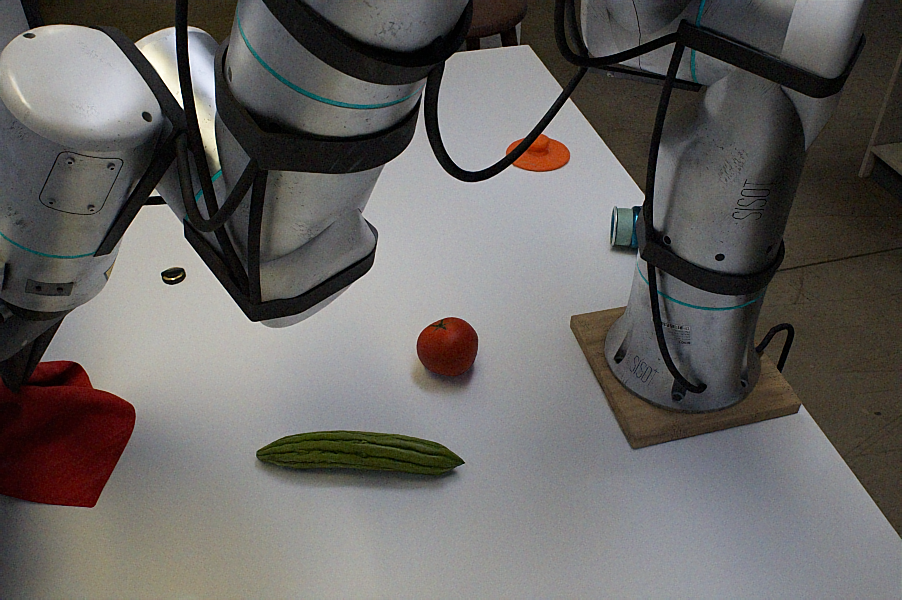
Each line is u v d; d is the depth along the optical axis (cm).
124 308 93.8
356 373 85.3
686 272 69.7
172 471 75.8
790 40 54.4
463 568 67.7
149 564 68.2
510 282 96.4
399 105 40.3
